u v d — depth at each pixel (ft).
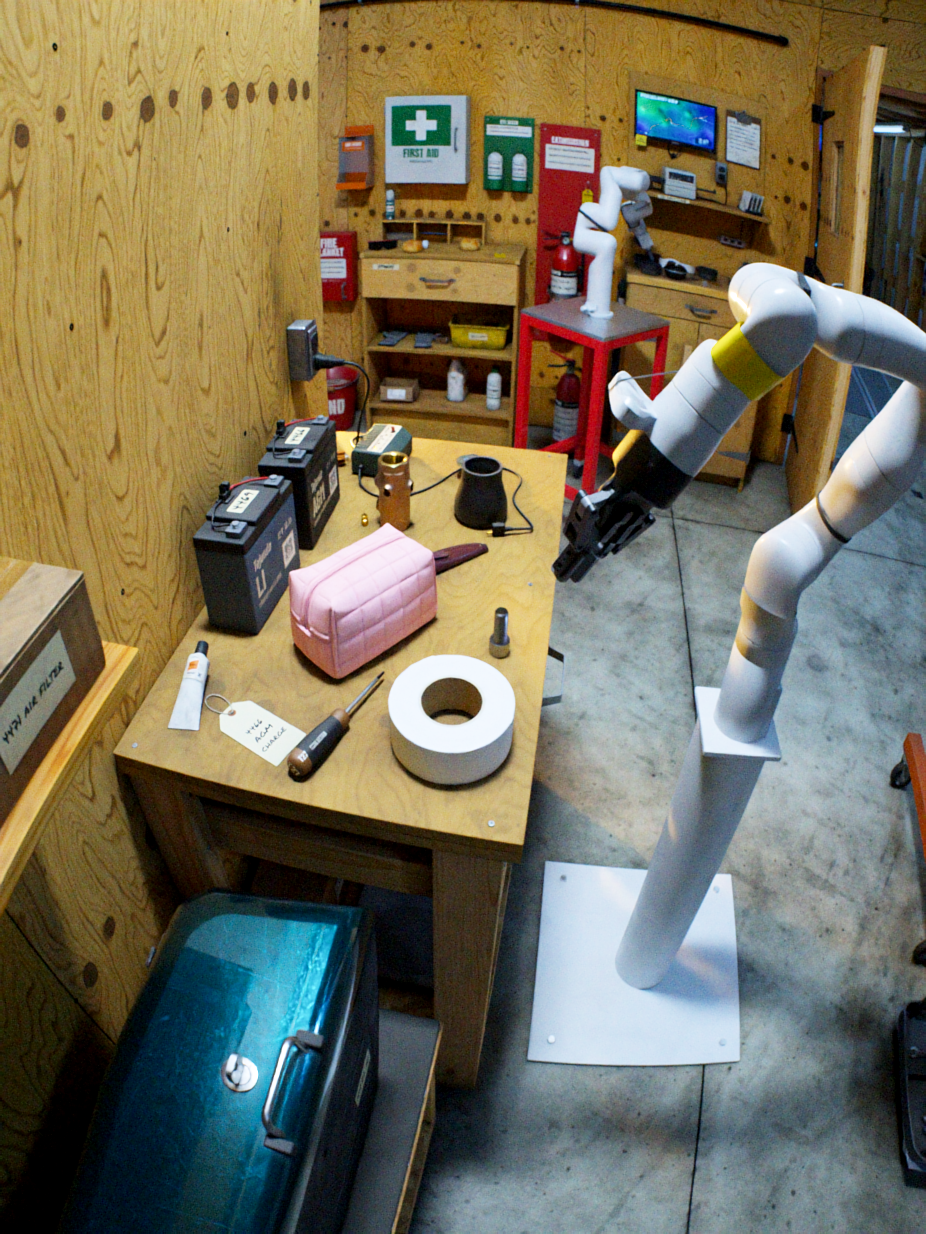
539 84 9.018
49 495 2.228
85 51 1.655
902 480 2.288
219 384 3.426
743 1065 4.291
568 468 11.266
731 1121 3.925
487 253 10.014
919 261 16.833
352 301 11.797
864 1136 3.540
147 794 2.978
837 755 6.655
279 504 3.448
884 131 16.354
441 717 3.017
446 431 11.685
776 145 8.545
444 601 3.619
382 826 2.640
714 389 1.922
